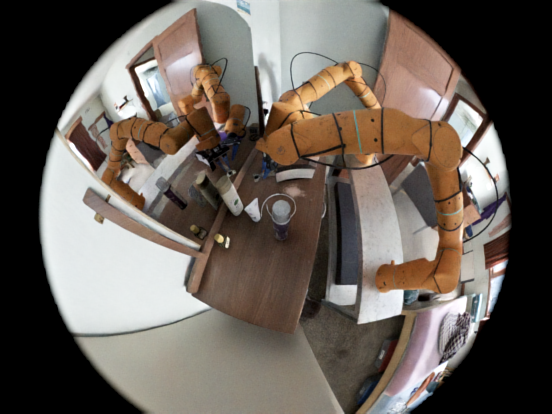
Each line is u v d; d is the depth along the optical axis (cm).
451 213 13.4
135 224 17.0
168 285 33.1
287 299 43.3
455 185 10.6
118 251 15.5
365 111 17.3
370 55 32.2
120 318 11.0
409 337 41.9
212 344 31.3
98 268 9.0
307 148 28.2
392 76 33.4
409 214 131.8
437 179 15.2
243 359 28.4
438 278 15.7
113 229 14.2
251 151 68.2
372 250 56.1
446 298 61.7
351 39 26.1
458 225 11.8
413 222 126.2
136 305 18.2
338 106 90.5
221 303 42.5
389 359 46.2
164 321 28.2
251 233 54.7
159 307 27.3
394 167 113.6
